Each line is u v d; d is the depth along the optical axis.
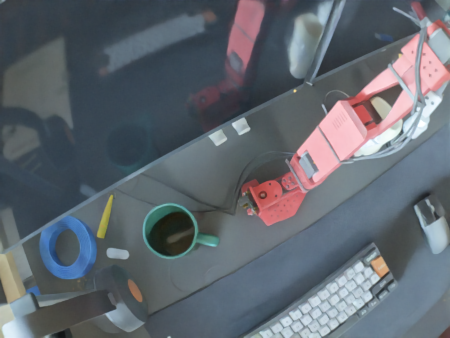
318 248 0.515
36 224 0.350
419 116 0.297
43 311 0.238
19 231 0.335
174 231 0.520
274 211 0.523
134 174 0.399
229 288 0.495
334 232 0.524
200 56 0.258
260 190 0.474
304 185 0.458
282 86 0.405
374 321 0.470
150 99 0.274
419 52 0.245
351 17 0.322
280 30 0.282
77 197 0.358
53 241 0.506
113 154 0.322
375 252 0.477
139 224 0.530
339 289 0.465
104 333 0.465
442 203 0.537
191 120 0.355
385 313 0.473
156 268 0.507
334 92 0.614
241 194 0.548
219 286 0.496
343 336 0.464
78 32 0.162
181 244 0.513
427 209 0.507
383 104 0.445
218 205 0.542
